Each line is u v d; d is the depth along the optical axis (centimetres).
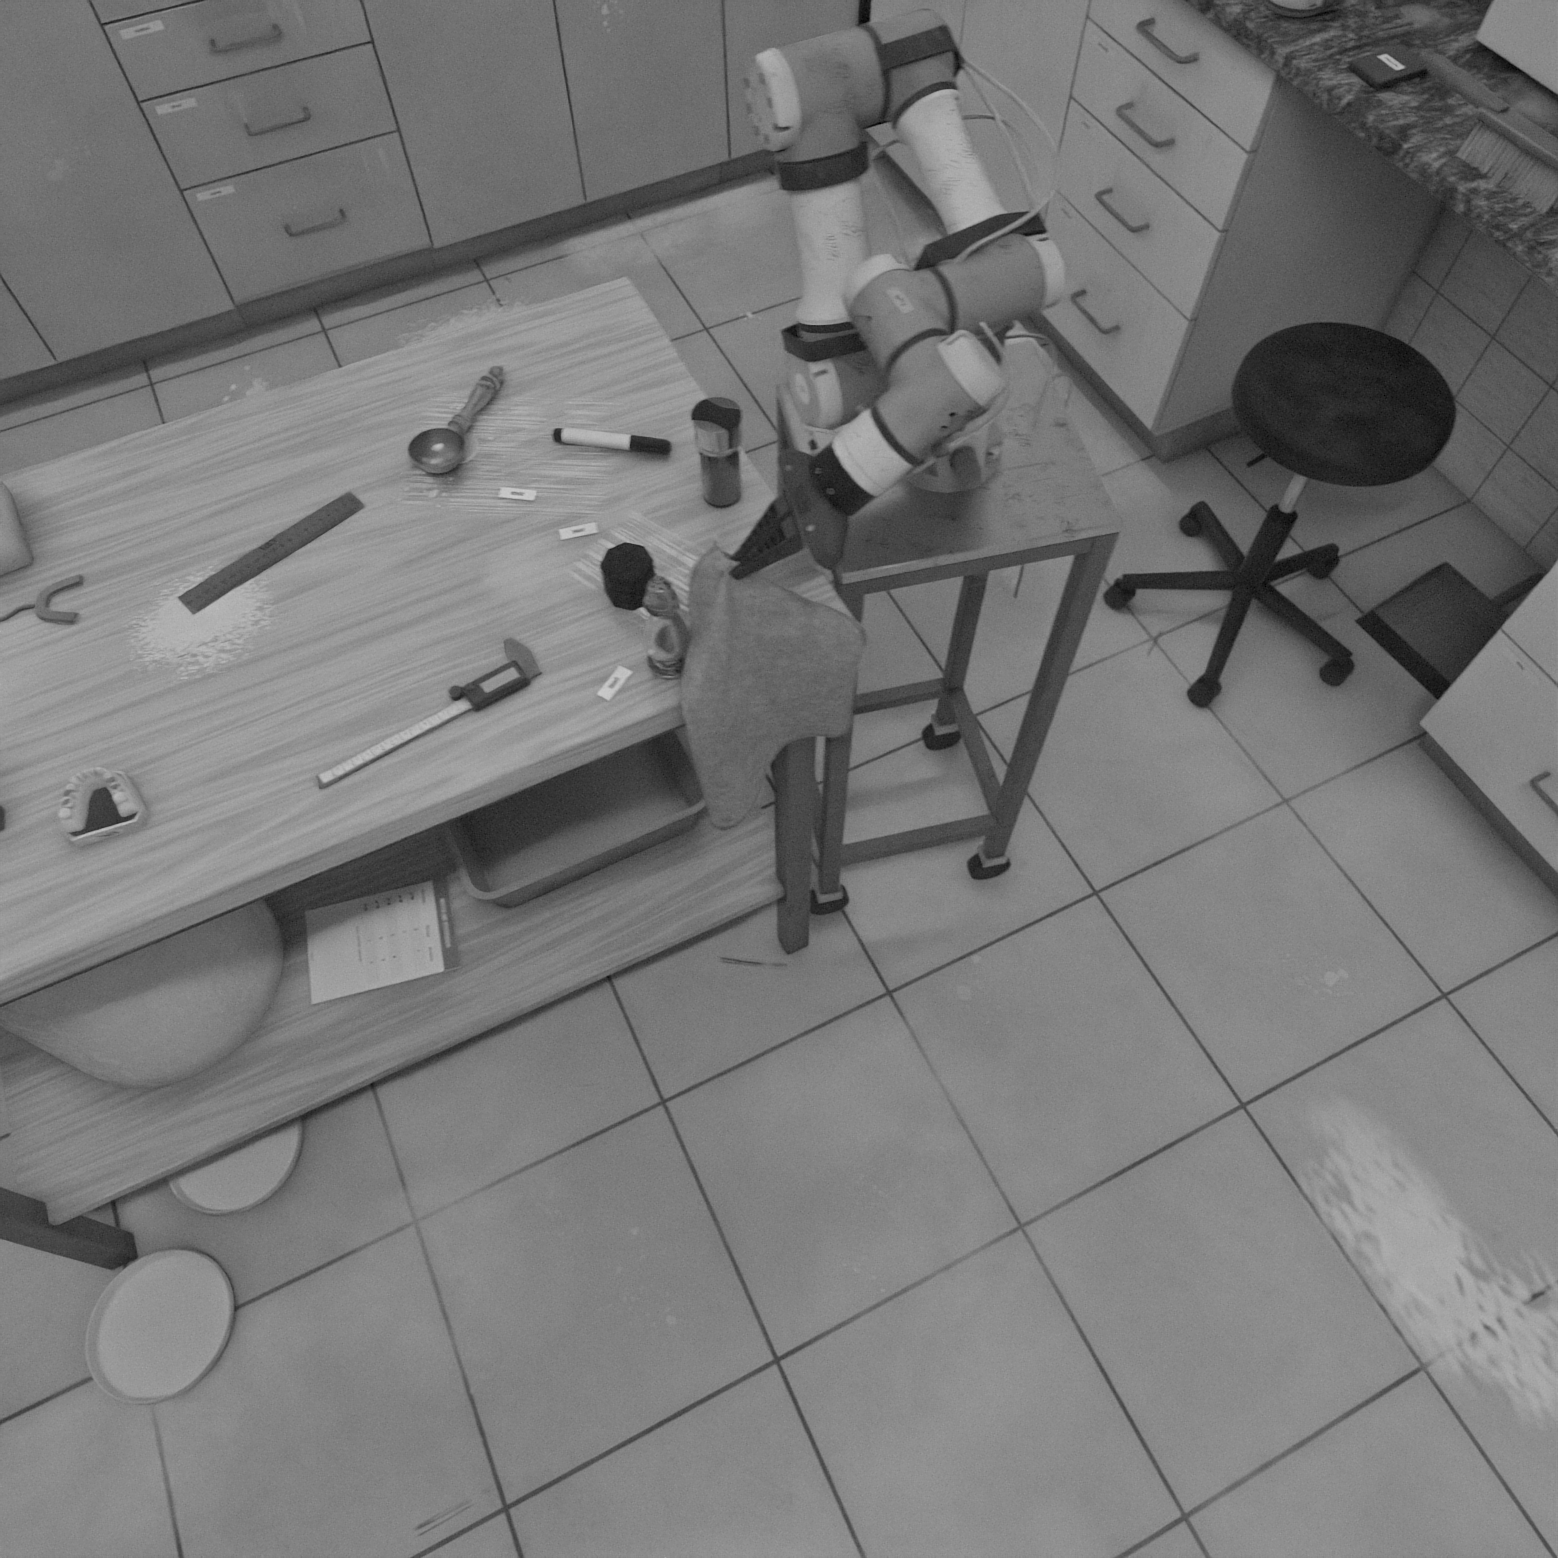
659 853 177.4
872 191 298.6
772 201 297.1
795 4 265.3
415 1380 163.2
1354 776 210.1
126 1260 170.3
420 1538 153.8
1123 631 227.1
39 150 222.0
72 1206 152.6
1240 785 209.5
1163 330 221.8
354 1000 166.2
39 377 262.3
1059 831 205.3
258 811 108.7
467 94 248.8
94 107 220.5
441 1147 179.2
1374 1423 159.0
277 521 126.9
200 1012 151.8
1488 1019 187.2
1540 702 176.9
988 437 125.6
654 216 294.6
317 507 127.9
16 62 209.7
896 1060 185.1
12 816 108.8
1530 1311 165.7
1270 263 211.5
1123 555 236.8
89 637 119.3
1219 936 195.0
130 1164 155.2
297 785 110.1
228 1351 165.4
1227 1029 186.9
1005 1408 160.5
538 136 262.7
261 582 122.6
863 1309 167.0
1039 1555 152.0
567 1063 185.6
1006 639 226.5
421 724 112.9
